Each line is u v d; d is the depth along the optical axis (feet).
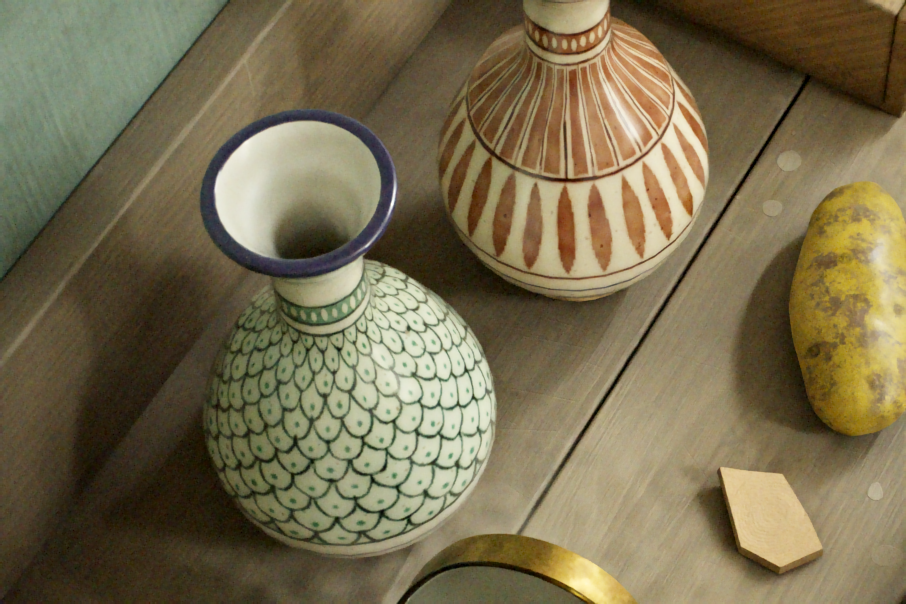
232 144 2.064
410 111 2.816
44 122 2.253
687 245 2.714
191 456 2.569
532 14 2.295
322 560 2.503
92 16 2.249
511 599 2.139
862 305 2.538
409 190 2.755
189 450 2.573
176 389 2.614
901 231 2.614
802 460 2.565
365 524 2.306
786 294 2.678
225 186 2.054
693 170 2.502
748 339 2.647
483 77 2.440
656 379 2.619
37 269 2.308
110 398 2.502
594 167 2.402
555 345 2.643
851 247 2.572
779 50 2.821
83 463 2.511
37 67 2.198
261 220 2.096
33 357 2.304
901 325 2.545
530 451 2.572
